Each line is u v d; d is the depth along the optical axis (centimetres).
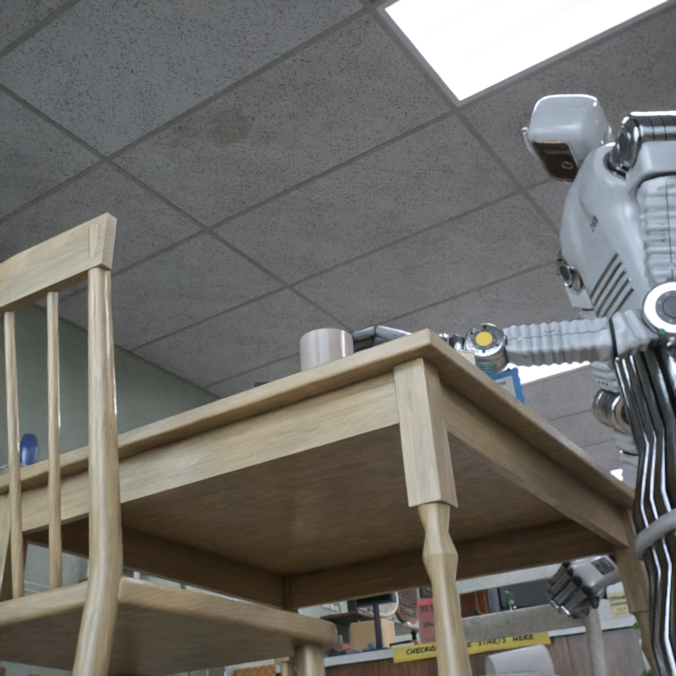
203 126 320.9
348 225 375.1
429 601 406.5
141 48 288.2
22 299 112.9
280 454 117.7
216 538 176.2
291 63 295.1
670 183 136.6
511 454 126.4
